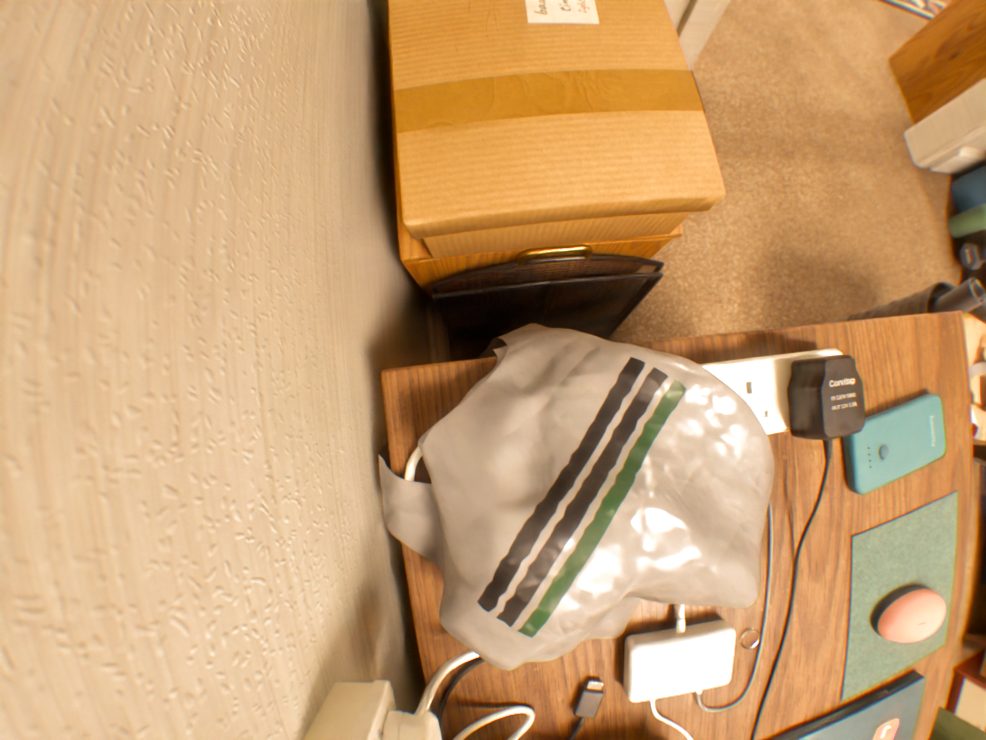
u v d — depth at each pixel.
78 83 0.103
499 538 0.286
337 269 0.397
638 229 0.508
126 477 0.130
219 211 0.206
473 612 0.297
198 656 0.145
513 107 0.402
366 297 0.490
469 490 0.303
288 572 0.239
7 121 0.077
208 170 0.194
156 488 0.145
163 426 0.155
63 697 0.078
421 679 0.493
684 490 0.306
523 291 0.659
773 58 1.168
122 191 0.134
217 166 0.202
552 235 0.502
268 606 0.209
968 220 1.044
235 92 0.216
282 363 0.272
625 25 0.407
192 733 0.125
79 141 0.109
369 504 0.416
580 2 0.408
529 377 0.359
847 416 0.311
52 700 0.074
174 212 0.168
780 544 0.385
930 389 0.389
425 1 0.410
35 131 0.089
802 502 0.386
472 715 0.380
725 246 1.143
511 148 0.402
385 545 0.448
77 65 0.101
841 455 0.387
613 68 0.405
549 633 0.286
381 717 0.235
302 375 0.301
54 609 0.086
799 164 1.152
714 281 1.139
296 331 0.298
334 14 0.399
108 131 0.122
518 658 0.292
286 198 0.291
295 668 0.219
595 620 0.318
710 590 0.297
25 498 0.086
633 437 0.319
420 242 0.540
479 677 0.382
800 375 0.342
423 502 0.375
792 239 1.143
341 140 0.427
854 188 1.149
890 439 0.371
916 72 1.062
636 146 0.401
